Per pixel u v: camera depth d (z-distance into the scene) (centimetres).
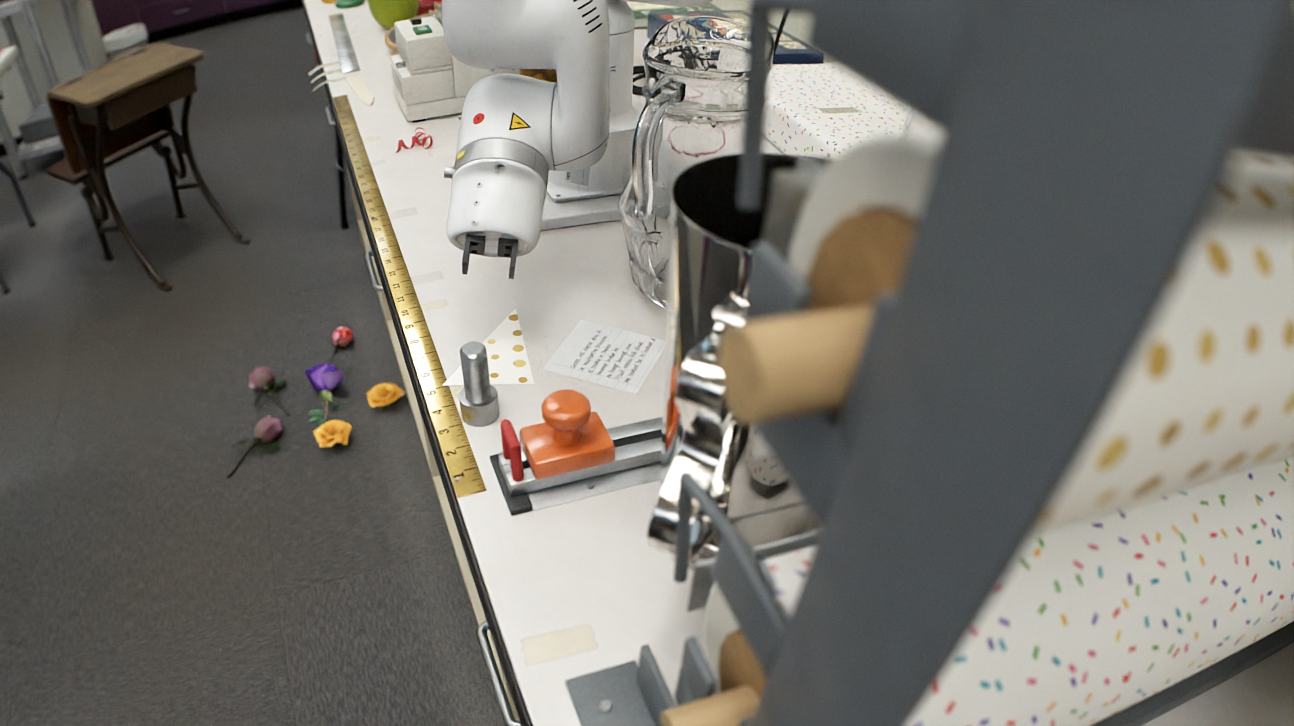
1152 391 16.1
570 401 53.4
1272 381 17.5
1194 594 33.8
